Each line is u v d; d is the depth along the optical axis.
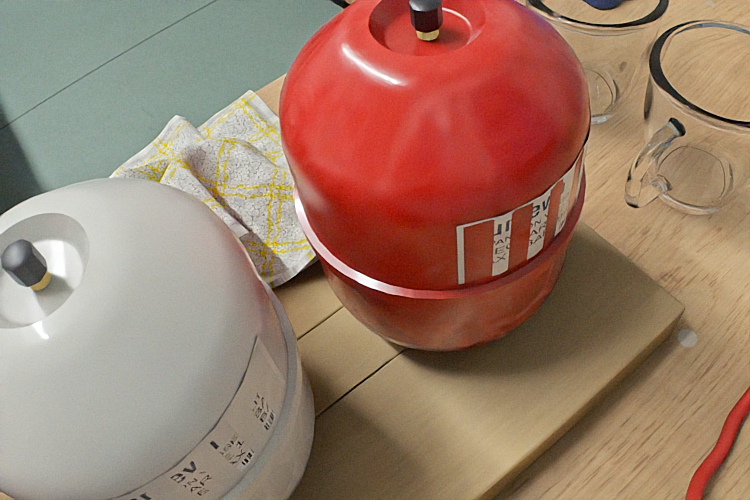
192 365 0.186
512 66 0.216
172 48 1.975
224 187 0.384
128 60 1.972
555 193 0.233
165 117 1.800
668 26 0.499
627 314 0.334
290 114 0.241
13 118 1.896
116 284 0.181
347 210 0.231
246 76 1.854
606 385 0.317
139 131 1.782
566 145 0.225
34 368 0.170
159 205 0.211
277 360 0.231
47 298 0.186
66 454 0.173
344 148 0.222
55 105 1.900
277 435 0.232
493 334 0.295
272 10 2.019
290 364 0.247
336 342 0.345
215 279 0.201
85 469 0.175
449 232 0.226
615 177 0.421
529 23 0.230
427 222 0.223
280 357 0.235
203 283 0.197
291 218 0.384
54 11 2.206
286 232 0.381
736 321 0.355
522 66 0.218
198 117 1.783
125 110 1.840
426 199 0.217
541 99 0.220
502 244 0.238
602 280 0.347
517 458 0.300
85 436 0.173
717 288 0.368
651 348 0.338
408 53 0.226
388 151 0.216
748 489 0.303
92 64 1.988
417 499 0.295
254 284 0.217
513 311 0.286
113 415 0.175
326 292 0.362
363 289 0.268
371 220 0.229
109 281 0.181
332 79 0.226
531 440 0.304
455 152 0.213
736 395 0.332
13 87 1.986
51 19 2.179
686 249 0.385
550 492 0.318
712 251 0.382
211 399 0.189
